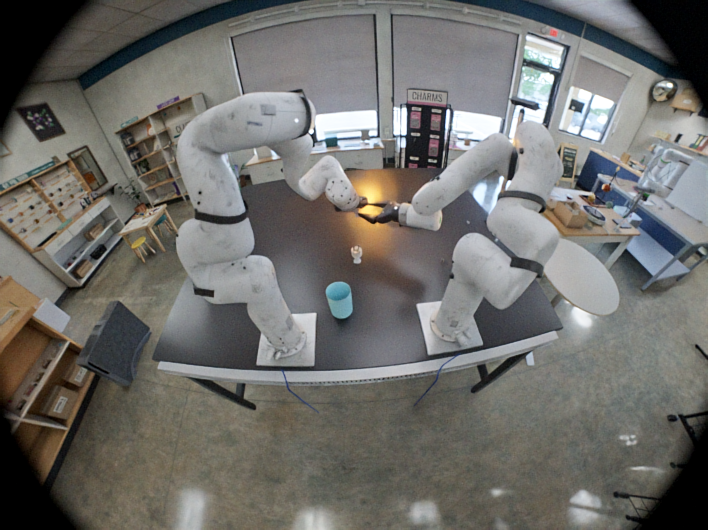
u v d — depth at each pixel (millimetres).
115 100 2132
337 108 3083
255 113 241
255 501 815
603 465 680
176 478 832
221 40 1990
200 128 260
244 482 888
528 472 800
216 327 686
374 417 1190
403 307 712
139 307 1831
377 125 3350
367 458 1017
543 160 311
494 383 1239
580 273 905
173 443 988
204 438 1049
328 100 2974
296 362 592
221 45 2045
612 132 2725
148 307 1830
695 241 917
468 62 2443
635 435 716
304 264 872
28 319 697
